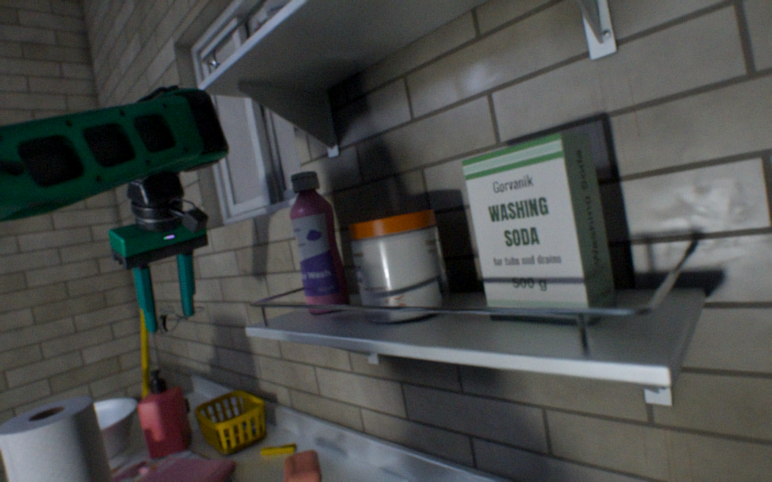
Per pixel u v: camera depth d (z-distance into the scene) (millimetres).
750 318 345
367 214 650
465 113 506
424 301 446
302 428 862
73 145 334
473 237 526
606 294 345
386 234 446
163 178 573
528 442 516
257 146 943
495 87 474
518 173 352
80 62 1563
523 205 353
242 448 853
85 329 1492
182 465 783
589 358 266
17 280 1363
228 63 509
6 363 1316
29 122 308
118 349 1562
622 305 360
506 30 454
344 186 677
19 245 1377
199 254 1123
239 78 548
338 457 765
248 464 795
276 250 849
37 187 301
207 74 1057
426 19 480
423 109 547
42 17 1481
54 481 533
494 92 476
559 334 321
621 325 312
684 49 348
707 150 349
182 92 477
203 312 1168
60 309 1443
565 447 483
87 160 343
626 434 432
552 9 417
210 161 510
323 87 648
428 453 641
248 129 976
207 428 956
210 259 1078
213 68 1048
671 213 375
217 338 1130
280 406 928
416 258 444
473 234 525
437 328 403
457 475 586
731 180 340
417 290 444
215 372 1180
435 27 506
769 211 326
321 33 467
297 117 631
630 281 408
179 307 1299
